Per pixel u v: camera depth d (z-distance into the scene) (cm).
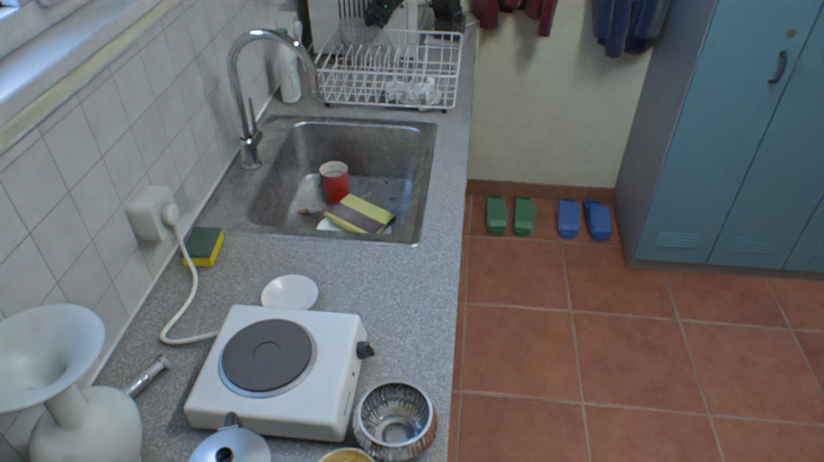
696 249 236.3
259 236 127.7
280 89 181.4
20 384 69.6
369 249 124.7
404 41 192.9
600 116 257.3
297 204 164.3
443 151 154.3
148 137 111.2
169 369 100.9
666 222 229.2
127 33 103.7
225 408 87.9
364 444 84.5
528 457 184.7
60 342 73.4
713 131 201.9
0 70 84.2
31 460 75.9
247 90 158.6
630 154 256.4
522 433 191.1
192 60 126.4
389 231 152.6
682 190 218.9
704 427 192.9
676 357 214.7
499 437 190.0
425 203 136.7
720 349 217.6
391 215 155.1
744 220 224.6
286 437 91.1
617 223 271.4
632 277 246.6
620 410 197.7
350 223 152.8
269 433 89.6
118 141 101.8
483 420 194.7
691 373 209.3
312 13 190.1
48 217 85.9
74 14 101.4
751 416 196.1
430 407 87.3
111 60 98.5
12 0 89.2
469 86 183.2
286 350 94.7
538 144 269.8
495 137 269.9
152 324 108.6
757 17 176.2
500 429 192.2
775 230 226.1
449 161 150.7
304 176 173.8
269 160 150.5
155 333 107.0
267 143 156.8
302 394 89.8
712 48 183.6
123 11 102.8
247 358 93.5
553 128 263.6
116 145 101.3
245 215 133.1
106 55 98.2
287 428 88.1
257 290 115.3
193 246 120.8
